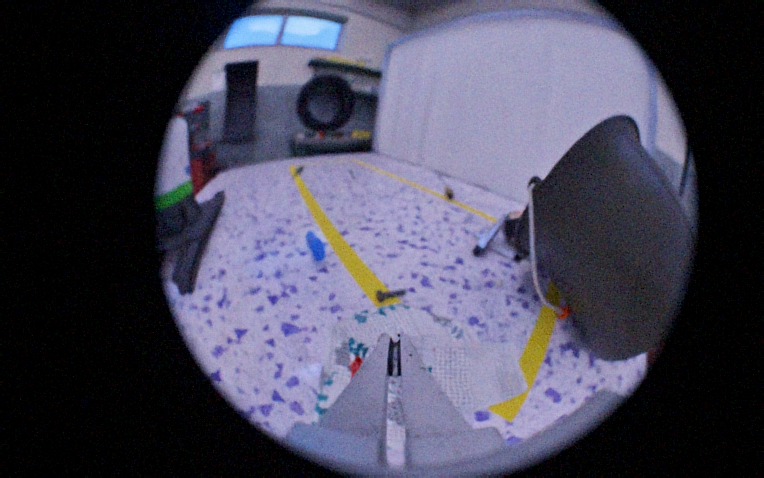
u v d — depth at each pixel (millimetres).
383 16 1438
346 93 1408
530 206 185
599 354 106
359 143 1558
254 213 351
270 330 136
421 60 955
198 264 139
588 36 287
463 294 263
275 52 904
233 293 149
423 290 261
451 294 261
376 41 1630
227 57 501
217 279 150
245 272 192
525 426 75
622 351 70
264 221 332
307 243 280
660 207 70
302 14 861
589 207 138
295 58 1113
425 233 417
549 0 583
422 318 206
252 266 210
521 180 760
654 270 65
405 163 1214
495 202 719
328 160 1047
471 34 679
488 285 286
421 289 263
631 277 87
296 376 102
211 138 799
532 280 304
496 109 755
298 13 811
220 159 972
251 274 195
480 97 777
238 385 52
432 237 406
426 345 97
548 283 296
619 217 108
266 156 1405
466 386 126
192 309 77
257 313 146
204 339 62
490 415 96
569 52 401
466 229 464
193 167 476
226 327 101
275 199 445
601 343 105
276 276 214
